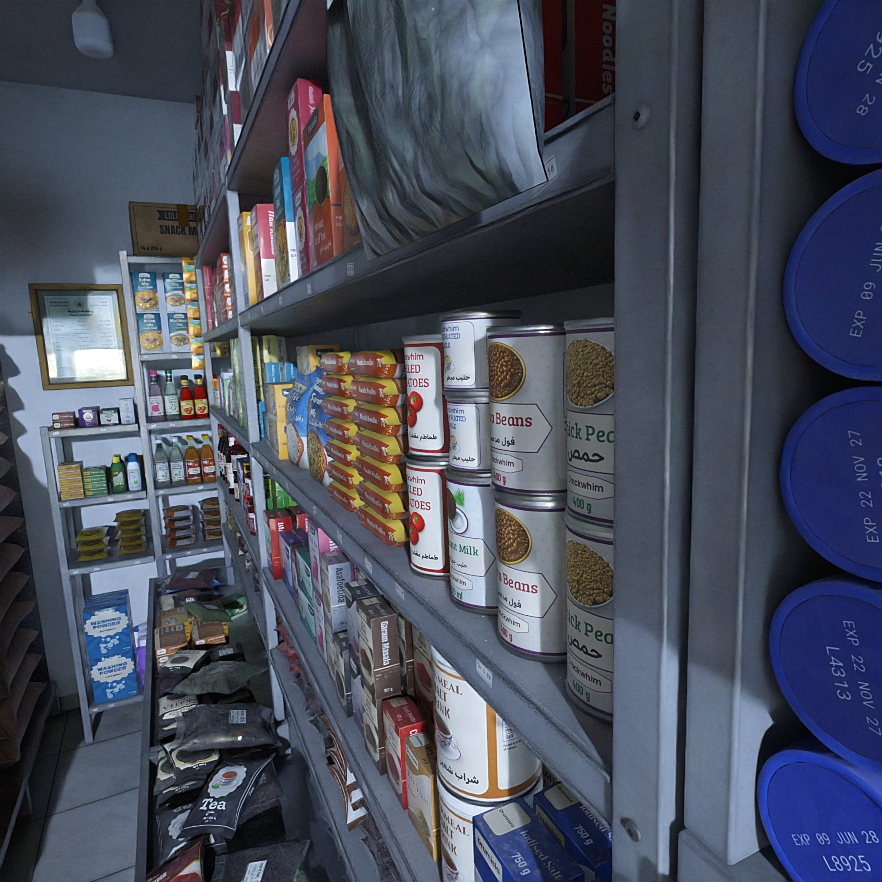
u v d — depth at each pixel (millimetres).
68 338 3001
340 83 304
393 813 687
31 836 2364
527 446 374
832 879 209
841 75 181
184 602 2266
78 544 3140
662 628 247
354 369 671
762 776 231
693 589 237
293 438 1088
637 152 233
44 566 3086
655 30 219
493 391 390
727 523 219
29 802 2453
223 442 2554
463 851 531
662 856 264
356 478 754
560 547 381
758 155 195
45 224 2909
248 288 1317
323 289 682
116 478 2867
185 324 2913
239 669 1657
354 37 263
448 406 466
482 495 453
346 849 908
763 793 231
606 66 403
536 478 375
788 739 241
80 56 2582
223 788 1225
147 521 3268
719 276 212
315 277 719
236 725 1401
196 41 2499
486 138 221
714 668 232
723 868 236
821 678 205
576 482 323
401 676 766
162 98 3031
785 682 217
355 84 298
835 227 186
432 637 492
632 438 251
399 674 742
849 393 189
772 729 236
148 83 2861
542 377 365
